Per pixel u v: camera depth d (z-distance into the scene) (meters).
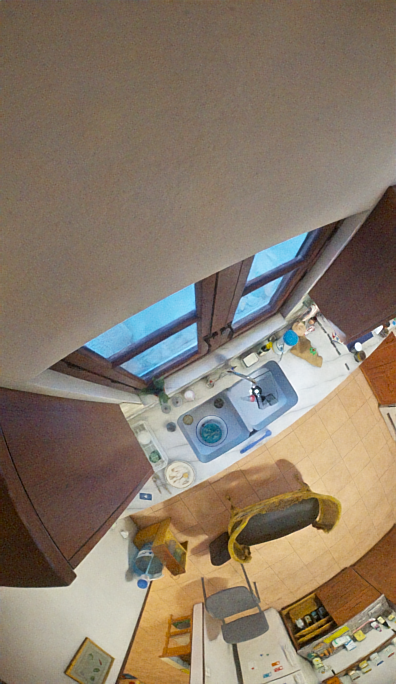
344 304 0.852
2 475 0.196
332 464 2.061
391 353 1.761
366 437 2.131
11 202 0.109
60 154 0.104
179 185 0.193
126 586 1.019
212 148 0.166
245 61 0.083
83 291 0.252
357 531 1.736
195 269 0.354
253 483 2.039
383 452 2.051
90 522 0.302
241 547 1.449
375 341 1.559
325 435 2.170
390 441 2.087
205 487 2.035
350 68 0.082
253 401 1.605
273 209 0.305
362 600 0.854
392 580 0.863
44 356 0.311
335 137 0.194
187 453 1.341
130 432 0.840
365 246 0.606
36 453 0.294
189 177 0.189
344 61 0.074
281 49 0.071
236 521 1.520
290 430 2.204
